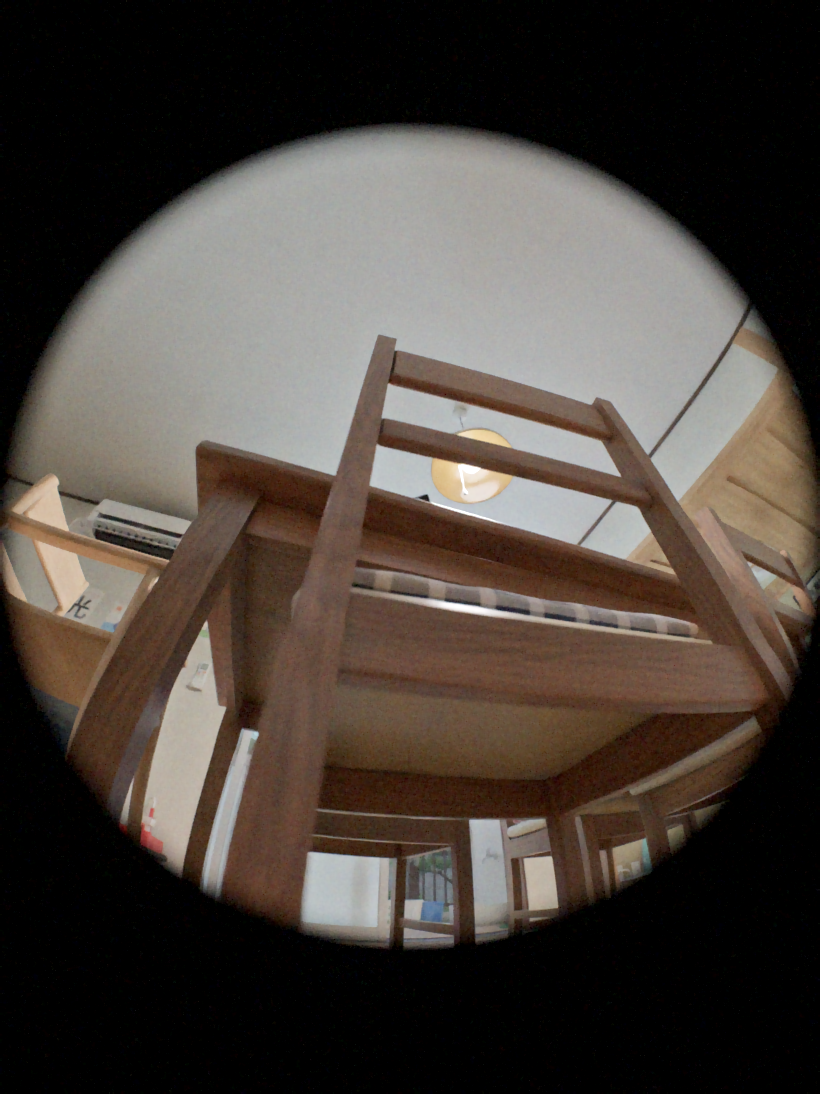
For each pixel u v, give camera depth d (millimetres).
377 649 192
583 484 392
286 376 2031
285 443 2311
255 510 481
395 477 2475
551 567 590
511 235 1569
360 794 435
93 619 1991
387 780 456
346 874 1562
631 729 381
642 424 2192
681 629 325
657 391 2047
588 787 418
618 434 491
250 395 2101
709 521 677
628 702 207
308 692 153
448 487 1802
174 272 1640
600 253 1594
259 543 465
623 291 1703
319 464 2412
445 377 479
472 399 470
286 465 485
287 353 1947
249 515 455
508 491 2544
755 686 235
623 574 601
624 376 2000
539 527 2758
